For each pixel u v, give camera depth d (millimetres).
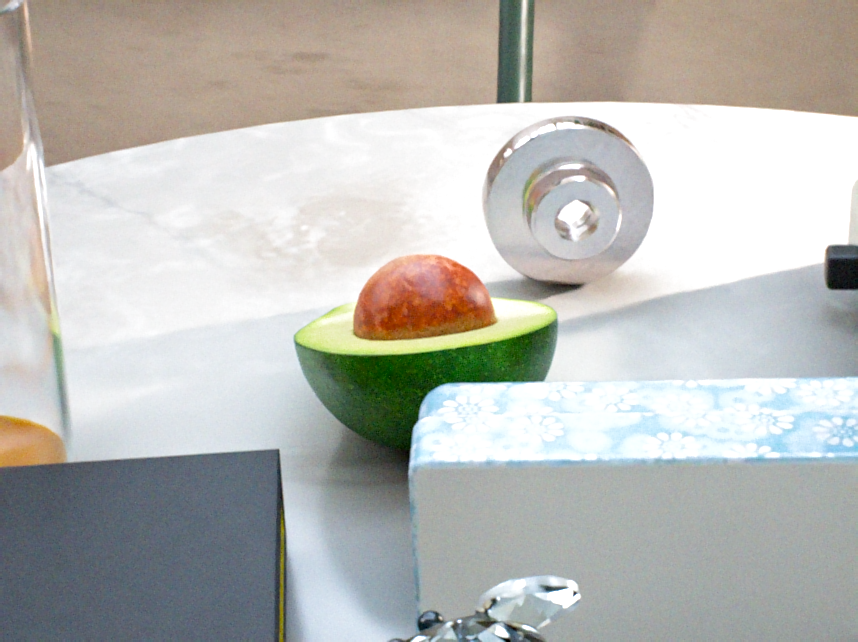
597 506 408
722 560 413
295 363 575
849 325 583
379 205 687
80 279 639
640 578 415
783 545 410
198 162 736
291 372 569
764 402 424
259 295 621
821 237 646
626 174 603
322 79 1834
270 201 696
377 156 734
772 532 409
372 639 443
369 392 480
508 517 410
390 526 488
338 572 469
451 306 493
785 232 651
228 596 406
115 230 677
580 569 415
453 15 1772
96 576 415
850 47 1689
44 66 1906
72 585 412
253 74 1851
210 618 399
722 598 417
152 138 1910
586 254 601
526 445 410
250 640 391
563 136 595
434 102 1814
